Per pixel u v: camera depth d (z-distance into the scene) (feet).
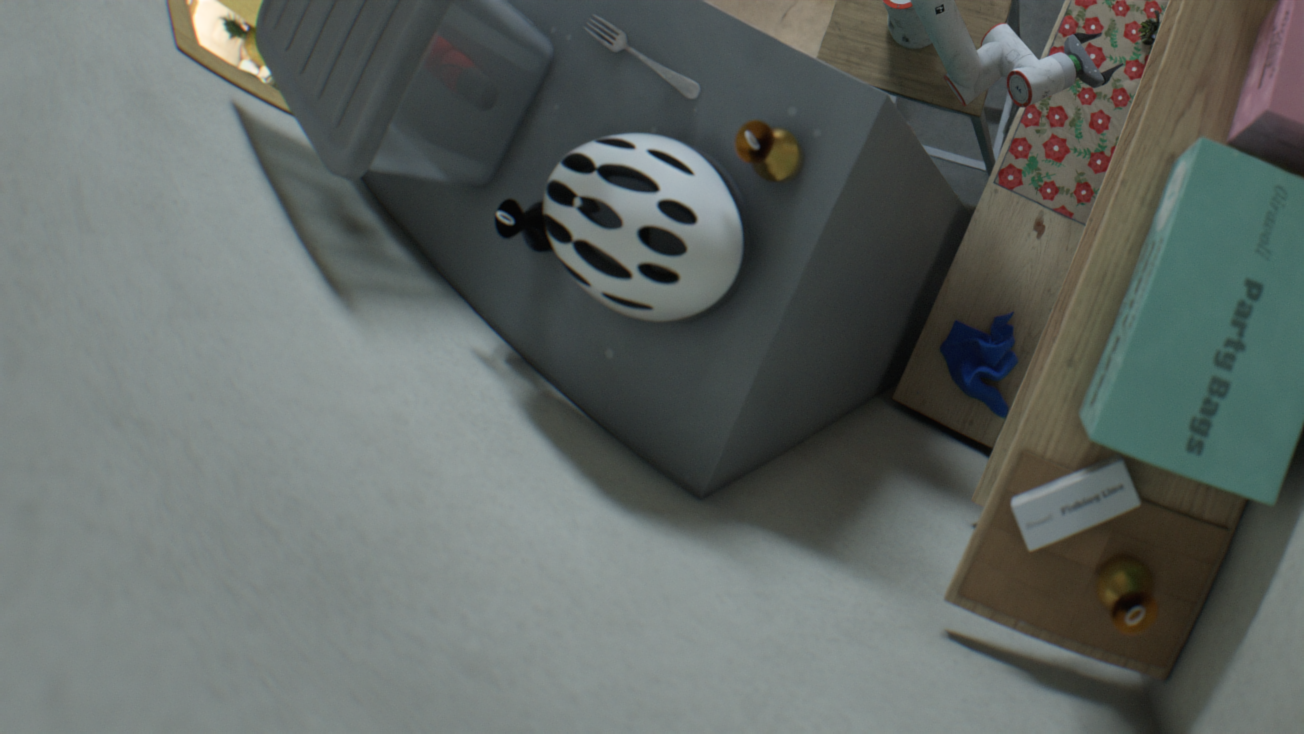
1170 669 1.673
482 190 2.292
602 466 1.718
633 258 1.823
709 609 1.320
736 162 2.380
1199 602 1.774
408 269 1.948
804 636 1.417
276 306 1.011
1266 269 1.840
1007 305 4.883
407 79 1.701
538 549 1.114
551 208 1.920
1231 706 1.244
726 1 9.081
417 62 1.732
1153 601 1.563
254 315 0.875
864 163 2.498
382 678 0.326
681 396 2.035
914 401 4.589
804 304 2.354
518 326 2.086
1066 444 2.012
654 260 1.837
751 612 1.410
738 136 2.133
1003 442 3.054
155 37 1.098
